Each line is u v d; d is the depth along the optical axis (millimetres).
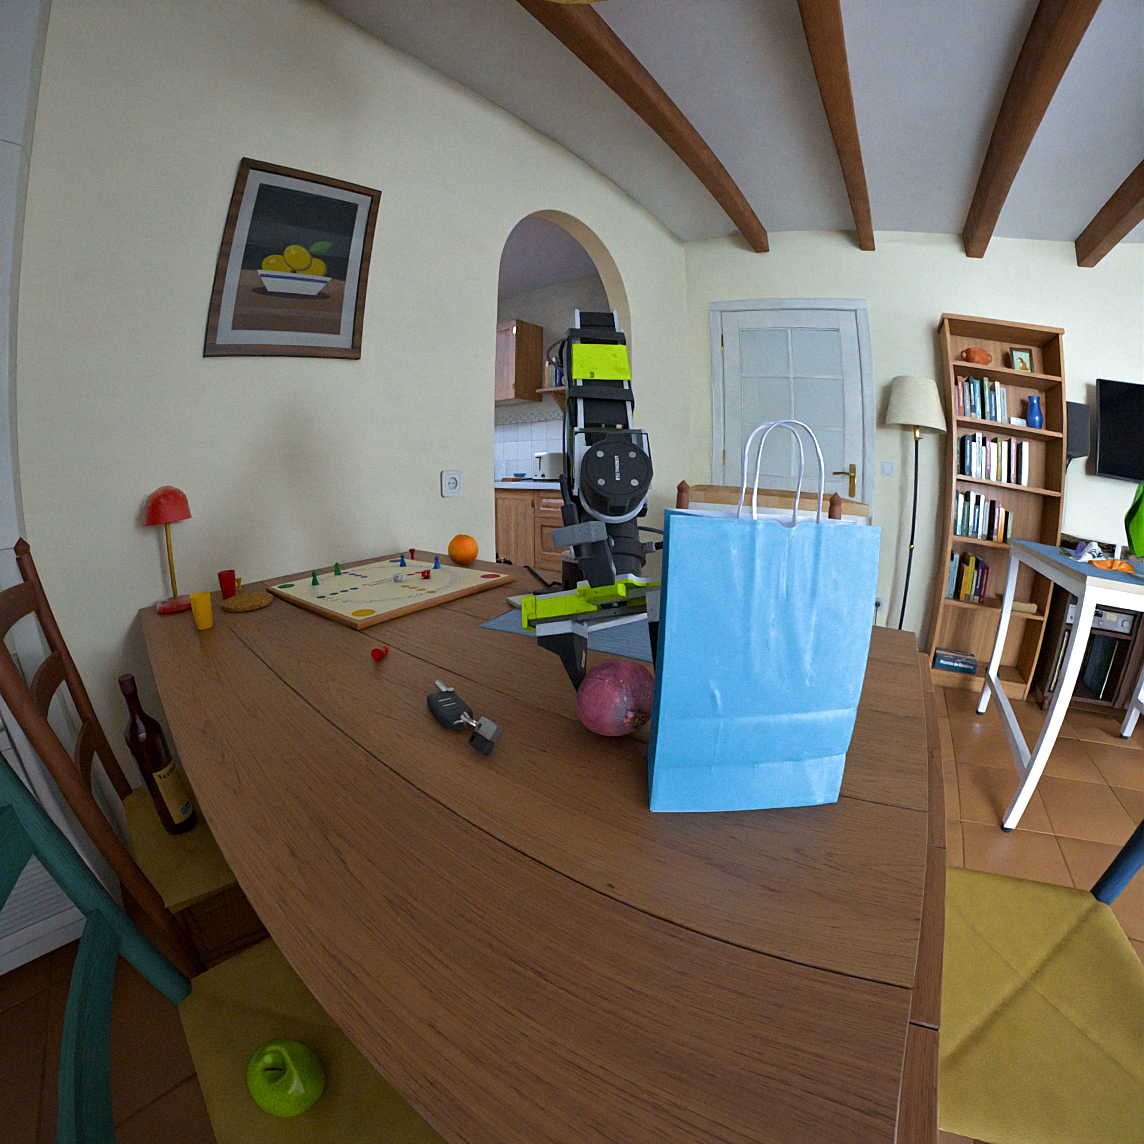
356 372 1148
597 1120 100
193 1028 239
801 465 309
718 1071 118
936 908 203
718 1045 132
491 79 1043
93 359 549
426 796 334
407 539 1397
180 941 385
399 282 1176
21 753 400
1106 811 790
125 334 594
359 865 250
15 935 331
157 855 459
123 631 714
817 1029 128
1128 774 894
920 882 203
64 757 297
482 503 1626
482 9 700
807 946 182
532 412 3632
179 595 839
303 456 1074
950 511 1850
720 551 293
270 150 692
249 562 993
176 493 714
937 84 711
